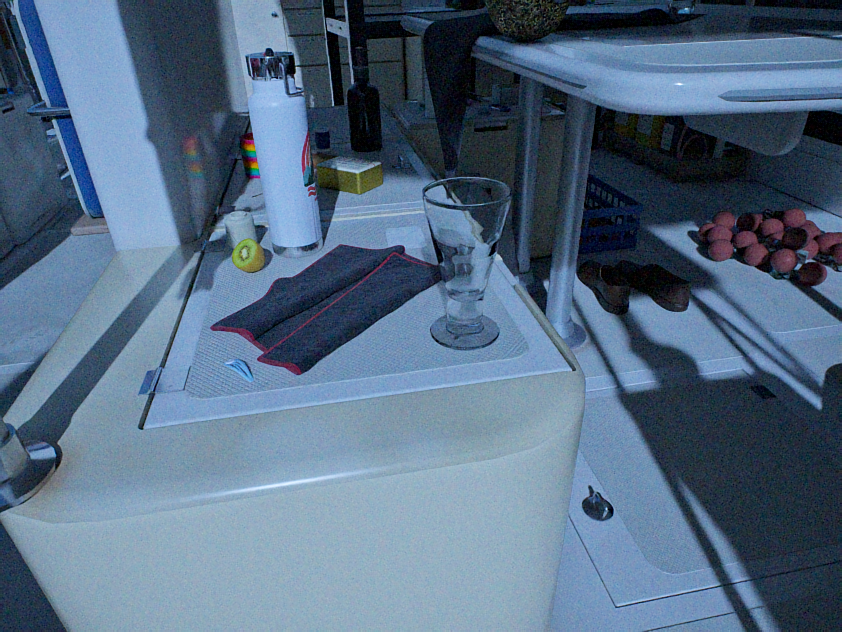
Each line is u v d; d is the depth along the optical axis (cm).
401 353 58.7
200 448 47.4
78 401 53.4
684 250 186.3
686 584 84.3
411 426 49.1
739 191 235.4
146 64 73.7
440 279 71.7
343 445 47.3
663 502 97.3
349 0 184.5
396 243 83.5
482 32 75.3
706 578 85.0
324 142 130.8
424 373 55.9
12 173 203.3
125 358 59.4
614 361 133.5
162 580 47.0
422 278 70.5
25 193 210.6
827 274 168.8
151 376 56.3
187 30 96.4
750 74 41.0
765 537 90.7
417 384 54.4
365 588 52.5
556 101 300.7
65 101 80.3
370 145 129.1
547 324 63.3
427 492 47.6
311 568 49.7
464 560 53.2
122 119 75.8
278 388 54.2
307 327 62.2
